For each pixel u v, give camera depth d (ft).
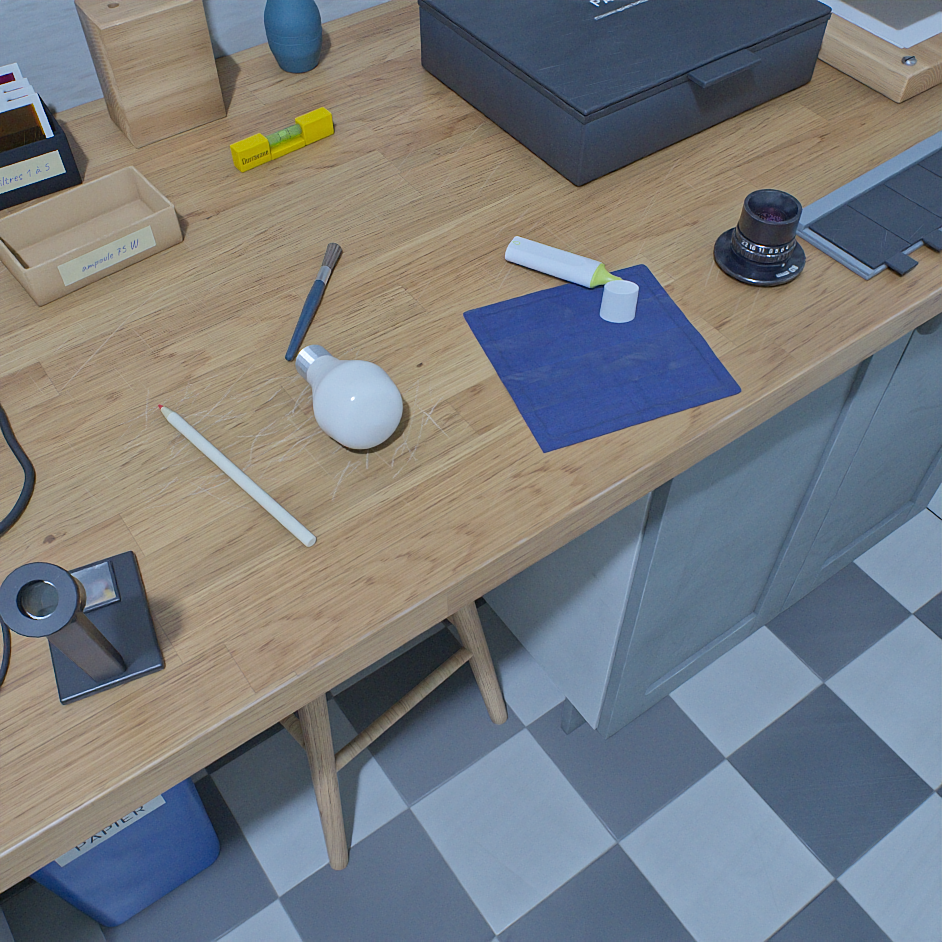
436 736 4.684
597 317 2.544
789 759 4.613
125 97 2.886
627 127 2.833
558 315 2.549
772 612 4.601
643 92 2.778
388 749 4.644
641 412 2.343
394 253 2.709
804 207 2.836
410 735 4.687
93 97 3.187
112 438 2.297
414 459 2.258
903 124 3.097
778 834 4.399
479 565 2.081
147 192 2.753
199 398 2.375
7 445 2.284
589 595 3.730
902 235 2.709
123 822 3.530
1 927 3.743
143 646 1.940
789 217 2.563
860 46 3.199
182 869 4.143
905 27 3.268
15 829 1.739
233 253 2.709
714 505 3.301
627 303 2.484
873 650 4.966
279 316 2.553
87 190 2.719
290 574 2.066
